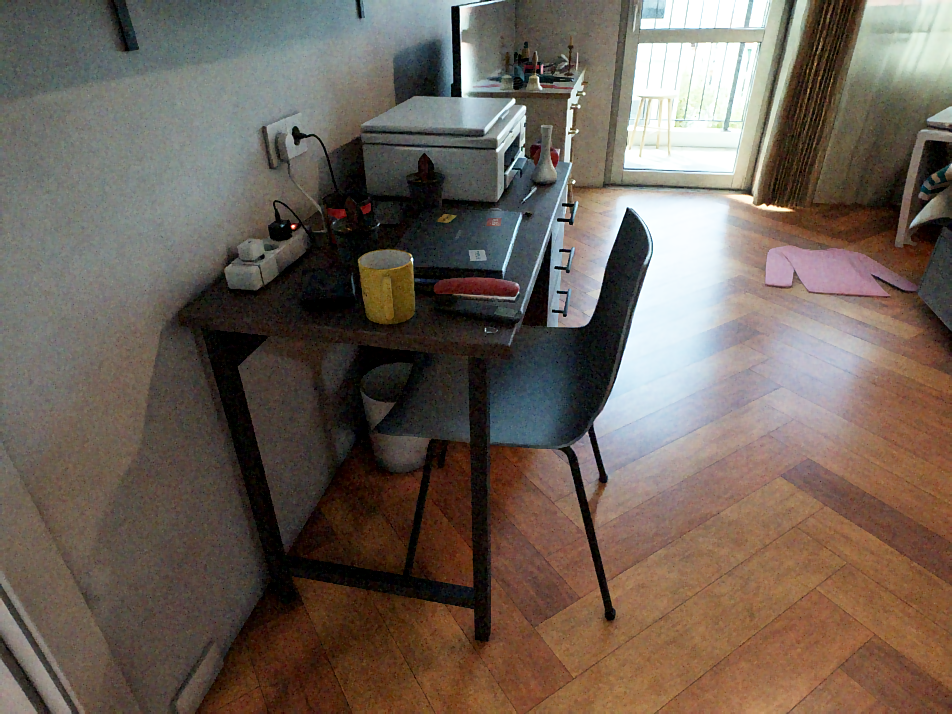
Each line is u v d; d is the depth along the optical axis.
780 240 3.255
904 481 1.705
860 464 1.764
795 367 2.201
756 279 2.843
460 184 1.442
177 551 1.098
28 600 0.799
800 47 3.222
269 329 0.971
